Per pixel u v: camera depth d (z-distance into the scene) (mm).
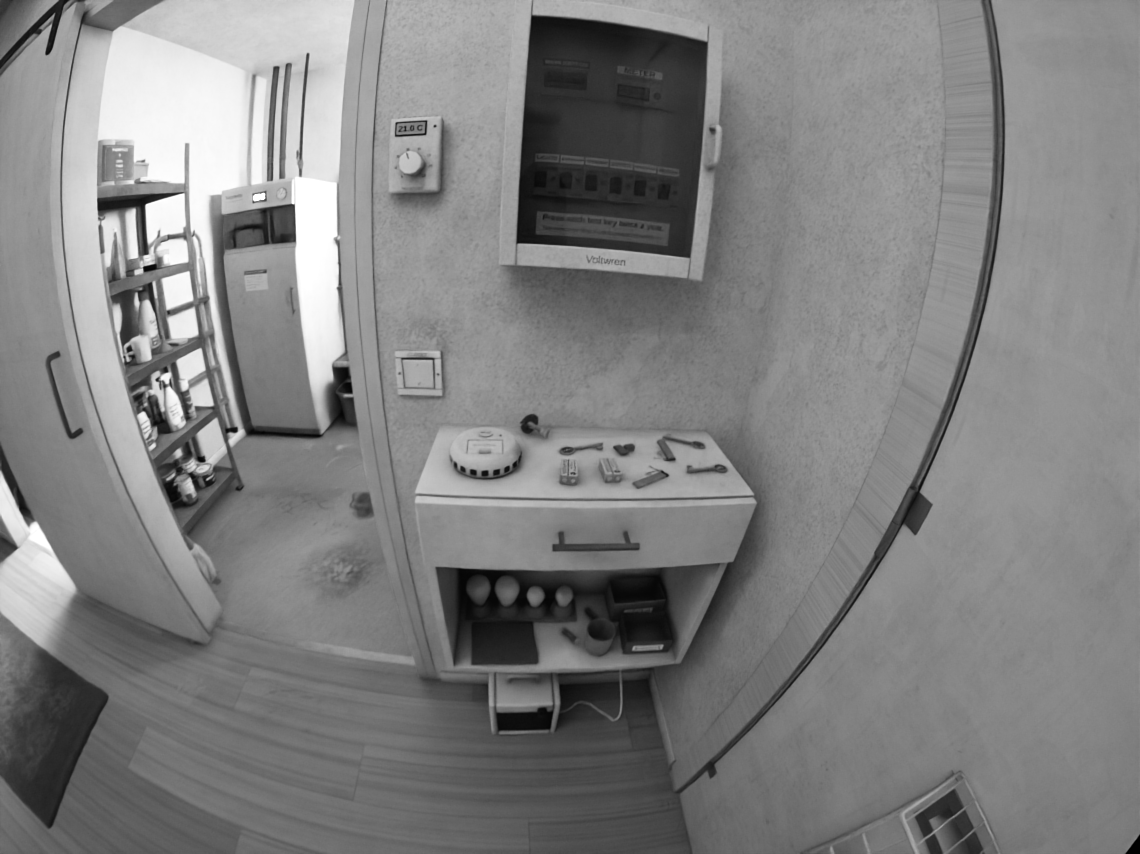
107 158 763
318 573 1483
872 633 387
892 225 383
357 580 1488
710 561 638
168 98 1140
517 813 771
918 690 285
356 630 1272
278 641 1148
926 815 184
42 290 482
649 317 701
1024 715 139
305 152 2184
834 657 445
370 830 655
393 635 1282
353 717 967
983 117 197
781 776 467
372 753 873
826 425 540
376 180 573
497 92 528
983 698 196
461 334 695
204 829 467
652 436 766
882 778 277
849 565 444
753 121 555
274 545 1574
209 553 1434
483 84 521
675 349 728
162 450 1284
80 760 395
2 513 852
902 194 355
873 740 320
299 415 2367
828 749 392
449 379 728
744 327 716
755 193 611
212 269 1908
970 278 270
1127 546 91
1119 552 98
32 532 1072
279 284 2014
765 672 586
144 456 876
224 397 2094
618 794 830
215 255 1912
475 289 664
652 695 1127
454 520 567
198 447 1823
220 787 610
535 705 912
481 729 1005
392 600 1426
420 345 698
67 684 588
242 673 989
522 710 919
